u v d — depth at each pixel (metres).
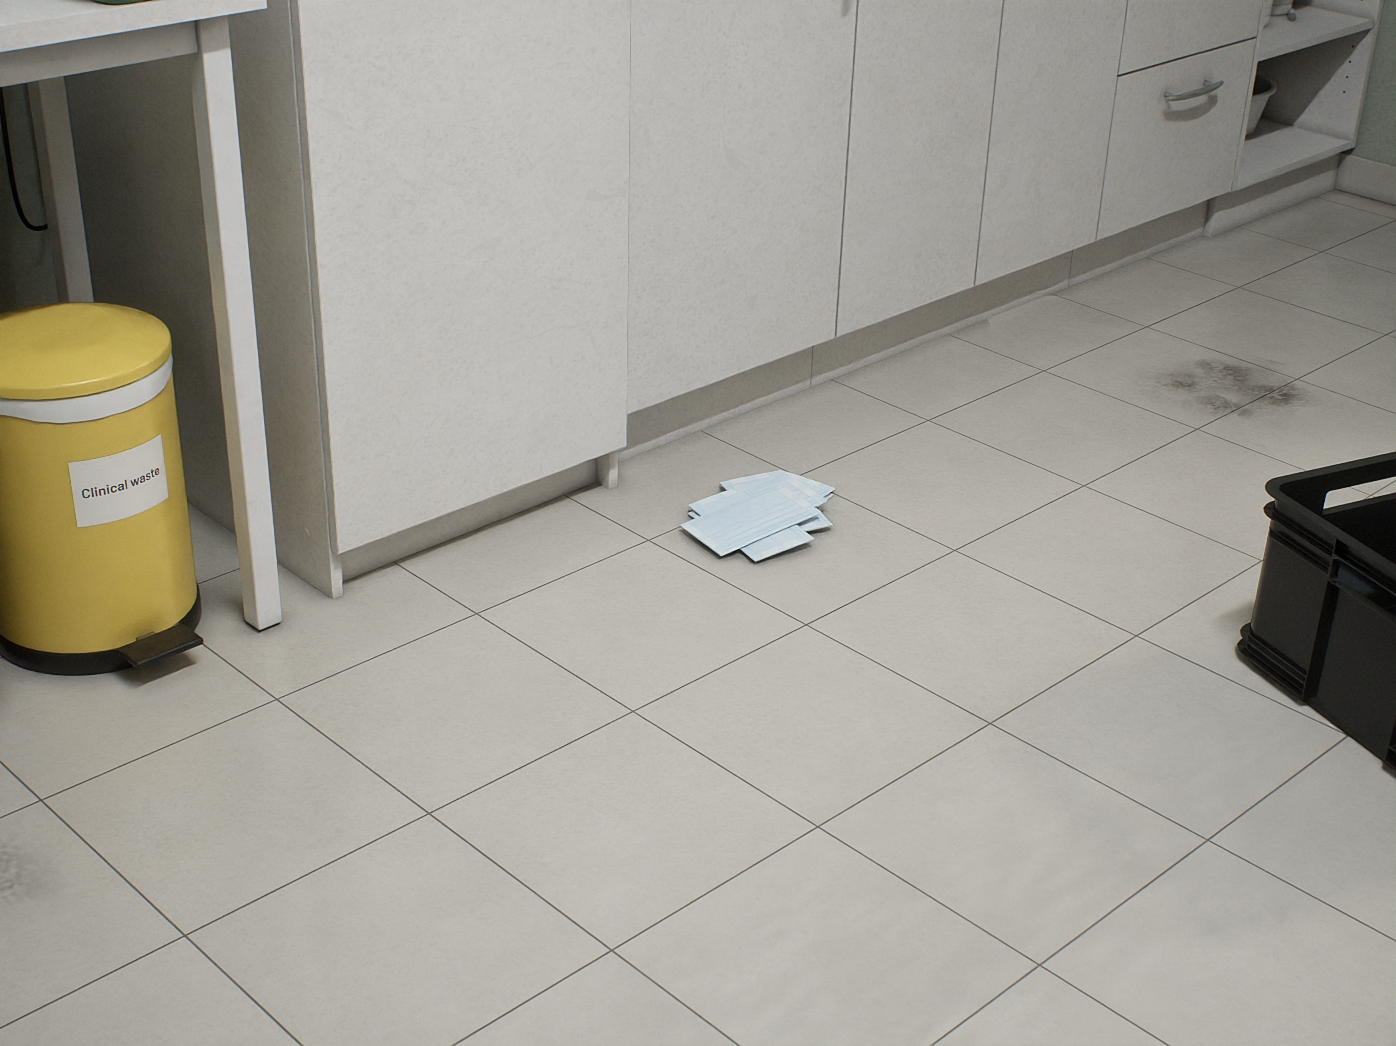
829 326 3.003
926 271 3.129
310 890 1.953
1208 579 2.576
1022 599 2.515
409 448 2.441
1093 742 2.226
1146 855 2.041
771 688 2.310
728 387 2.958
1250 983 1.867
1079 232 3.408
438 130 2.288
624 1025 1.793
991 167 3.150
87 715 2.220
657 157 2.603
